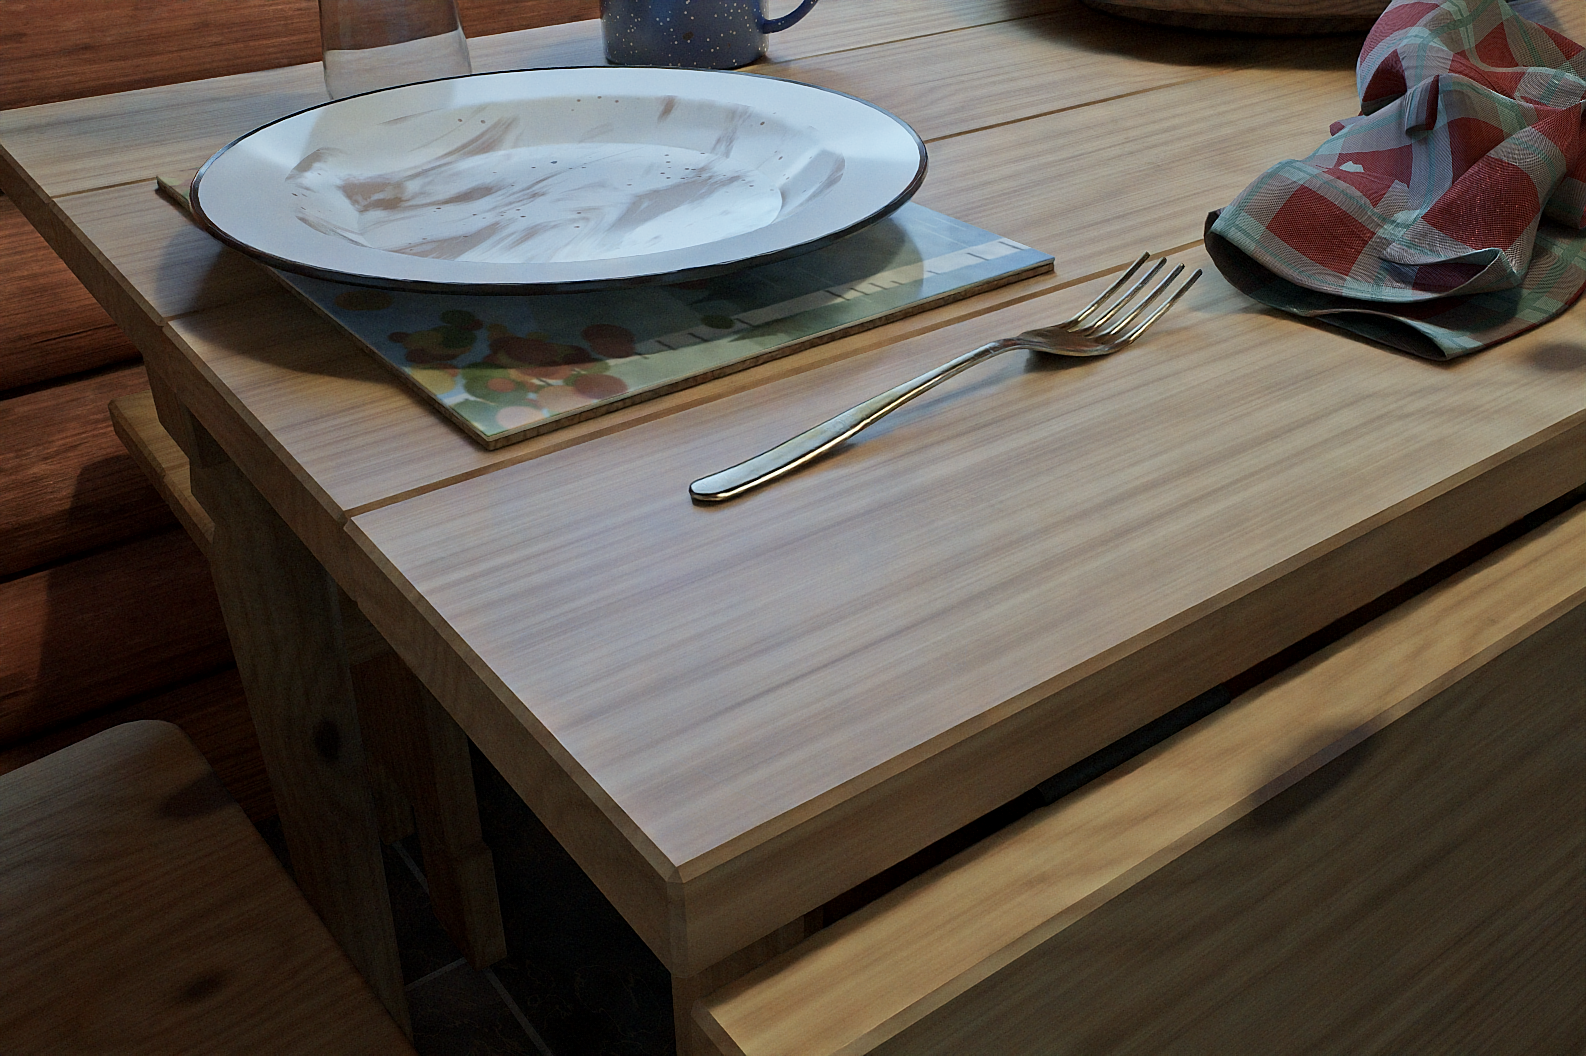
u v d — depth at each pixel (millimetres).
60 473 1144
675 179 567
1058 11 864
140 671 1250
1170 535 351
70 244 564
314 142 561
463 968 1208
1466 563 579
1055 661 308
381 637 1008
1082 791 316
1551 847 450
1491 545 587
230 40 1084
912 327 461
